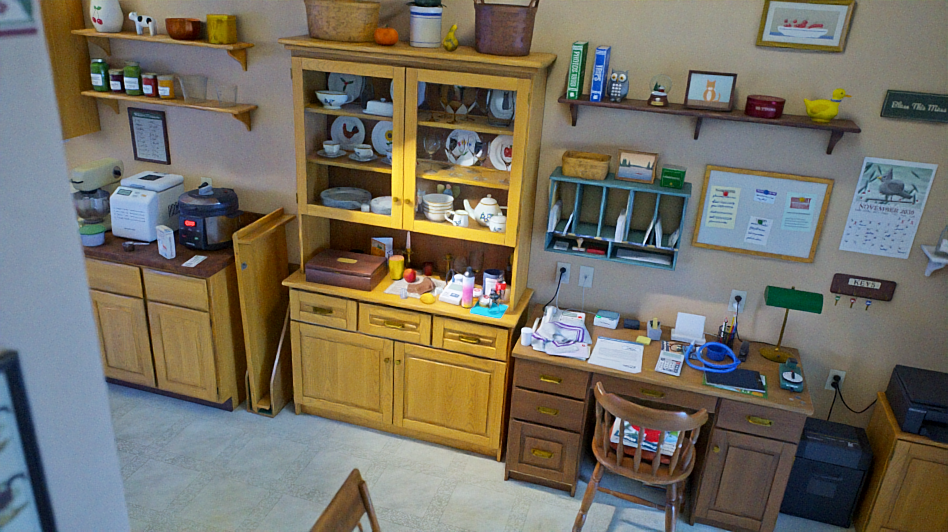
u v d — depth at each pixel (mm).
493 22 3075
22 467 1087
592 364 3262
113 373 4102
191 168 4173
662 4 3131
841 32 2962
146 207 3821
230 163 4082
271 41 3731
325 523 1854
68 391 1166
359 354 3773
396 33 3247
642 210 3487
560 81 3378
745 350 3341
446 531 3311
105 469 1280
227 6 3730
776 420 3081
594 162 3293
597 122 3399
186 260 3715
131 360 4022
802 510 3504
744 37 3086
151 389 4198
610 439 3164
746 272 3458
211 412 4064
